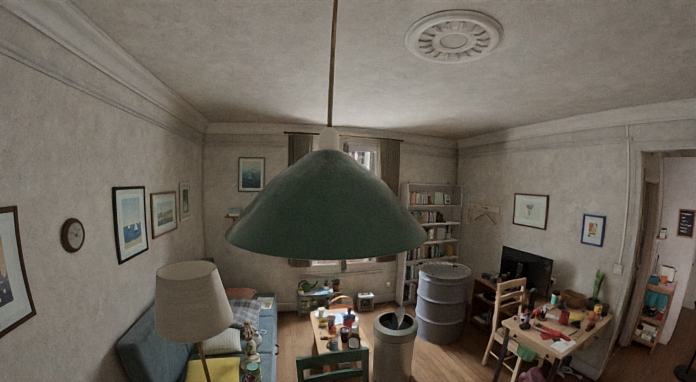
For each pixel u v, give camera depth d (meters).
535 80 1.369
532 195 2.538
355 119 2.860
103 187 1.038
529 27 0.850
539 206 2.446
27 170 0.472
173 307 0.741
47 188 0.600
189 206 2.449
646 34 0.537
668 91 0.841
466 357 2.292
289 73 1.571
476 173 3.519
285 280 3.298
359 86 1.828
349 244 0.299
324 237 0.299
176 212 2.094
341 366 2.022
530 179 2.581
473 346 2.474
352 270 3.571
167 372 1.204
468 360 2.238
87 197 0.895
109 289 1.028
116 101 1.059
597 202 1.773
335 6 0.435
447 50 1.182
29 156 0.477
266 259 3.206
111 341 0.938
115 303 1.063
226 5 0.803
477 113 2.303
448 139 3.747
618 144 1.532
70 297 0.691
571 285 1.989
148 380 0.985
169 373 1.224
